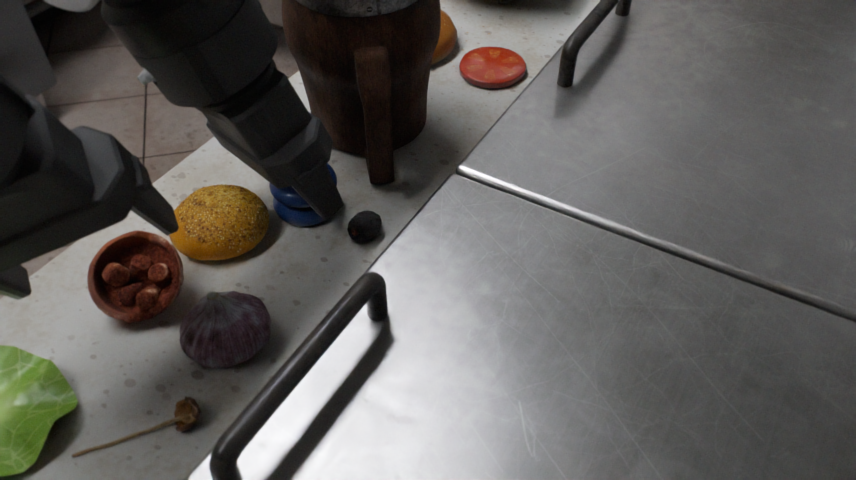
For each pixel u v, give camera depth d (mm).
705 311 493
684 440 429
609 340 477
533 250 533
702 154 606
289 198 591
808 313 492
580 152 610
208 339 495
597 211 561
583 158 605
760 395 449
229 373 516
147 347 532
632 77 684
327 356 471
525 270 520
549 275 516
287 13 595
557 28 831
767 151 607
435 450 425
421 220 556
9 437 479
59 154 387
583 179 587
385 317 491
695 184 581
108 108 2261
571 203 568
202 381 512
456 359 468
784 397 448
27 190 383
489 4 870
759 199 568
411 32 586
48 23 2604
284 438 431
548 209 565
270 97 514
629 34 736
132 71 2400
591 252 531
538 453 423
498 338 479
